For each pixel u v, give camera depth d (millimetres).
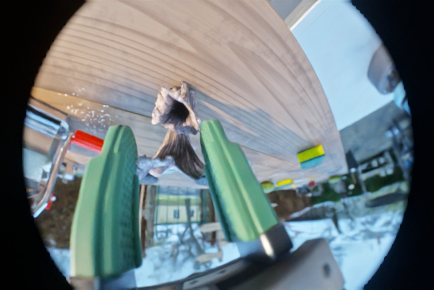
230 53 90
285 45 81
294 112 160
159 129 180
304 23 114
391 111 1009
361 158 3515
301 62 93
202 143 86
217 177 63
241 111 157
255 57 93
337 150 315
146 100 127
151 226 1686
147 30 65
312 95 130
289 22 129
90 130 157
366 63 138
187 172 82
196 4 55
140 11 52
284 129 200
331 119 173
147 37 70
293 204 4720
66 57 57
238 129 195
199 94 129
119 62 82
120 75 93
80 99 103
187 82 114
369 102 231
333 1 75
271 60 95
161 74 102
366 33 91
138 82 105
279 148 272
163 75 103
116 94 111
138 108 136
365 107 253
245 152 280
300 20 112
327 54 149
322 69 177
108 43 65
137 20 57
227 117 167
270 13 60
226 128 191
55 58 52
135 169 66
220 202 65
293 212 4495
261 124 185
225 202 56
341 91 217
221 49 87
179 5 55
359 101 236
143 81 105
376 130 1552
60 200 1043
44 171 93
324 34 120
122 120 151
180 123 94
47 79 63
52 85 71
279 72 105
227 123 179
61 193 1149
